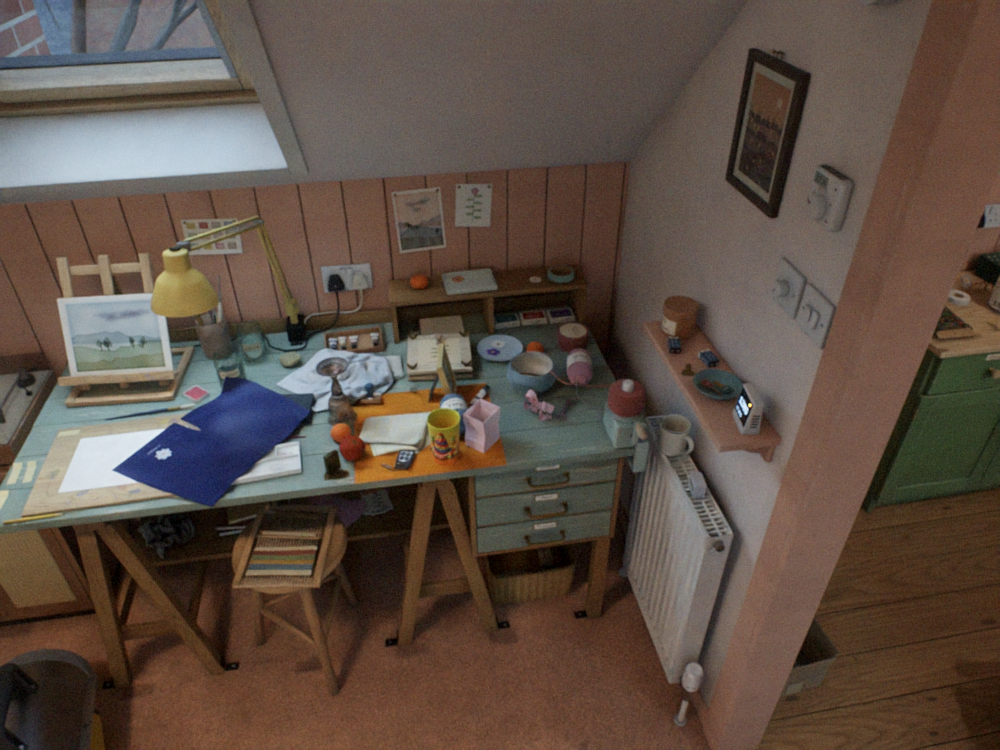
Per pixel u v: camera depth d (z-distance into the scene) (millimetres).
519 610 2344
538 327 2292
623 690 2117
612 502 1974
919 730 2011
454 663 2190
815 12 1195
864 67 1090
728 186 1566
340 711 2067
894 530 2612
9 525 1618
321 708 2074
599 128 1909
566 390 2021
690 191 1764
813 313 1269
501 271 2271
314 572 1880
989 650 2212
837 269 1212
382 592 2403
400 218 2143
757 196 1422
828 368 1243
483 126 1815
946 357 2221
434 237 2196
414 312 2313
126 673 2088
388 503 2381
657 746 1982
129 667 2115
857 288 1142
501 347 2189
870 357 1169
